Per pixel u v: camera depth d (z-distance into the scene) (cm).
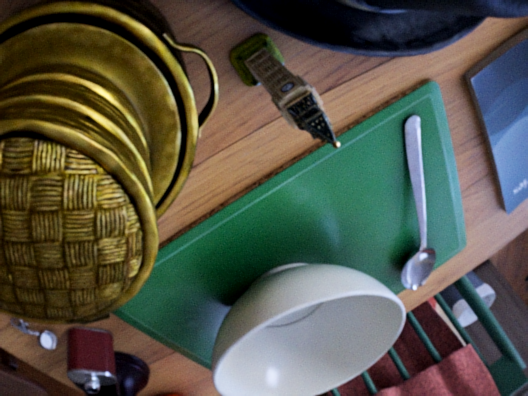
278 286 24.1
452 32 20.4
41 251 7.3
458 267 41.2
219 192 24.7
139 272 9.6
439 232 34.3
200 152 22.5
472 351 59.9
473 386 55.4
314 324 33.6
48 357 29.3
